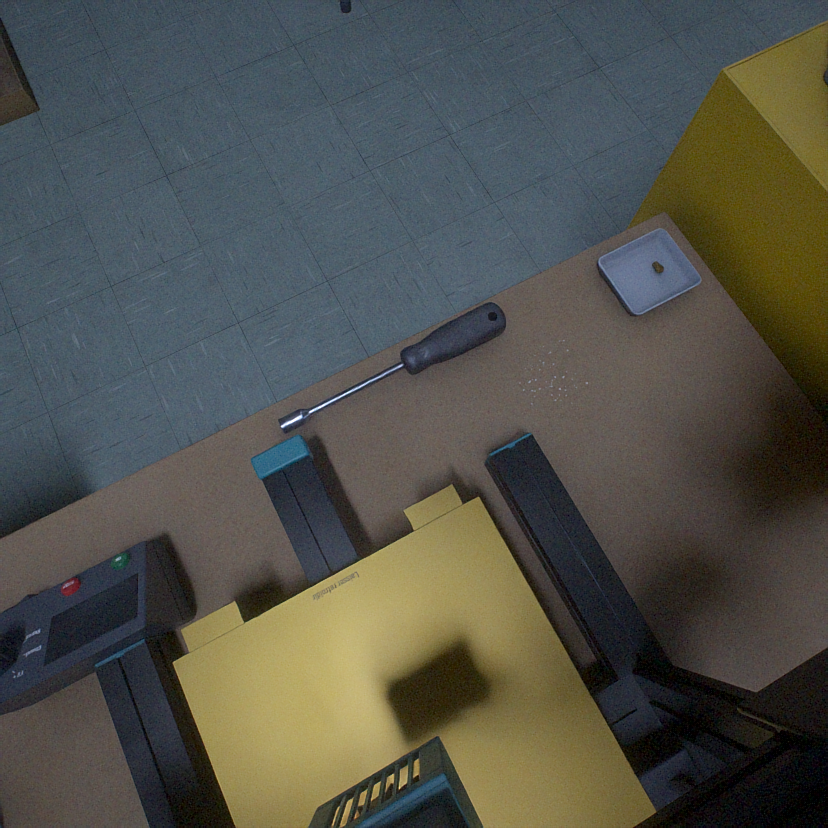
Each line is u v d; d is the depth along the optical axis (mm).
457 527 413
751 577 499
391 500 519
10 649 408
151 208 1442
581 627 467
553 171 1468
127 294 1376
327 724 378
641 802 365
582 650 483
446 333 532
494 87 1543
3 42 1504
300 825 362
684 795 209
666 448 531
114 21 1612
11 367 1325
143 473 526
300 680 386
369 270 1391
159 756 421
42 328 1352
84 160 1483
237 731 377
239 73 1559
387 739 376
